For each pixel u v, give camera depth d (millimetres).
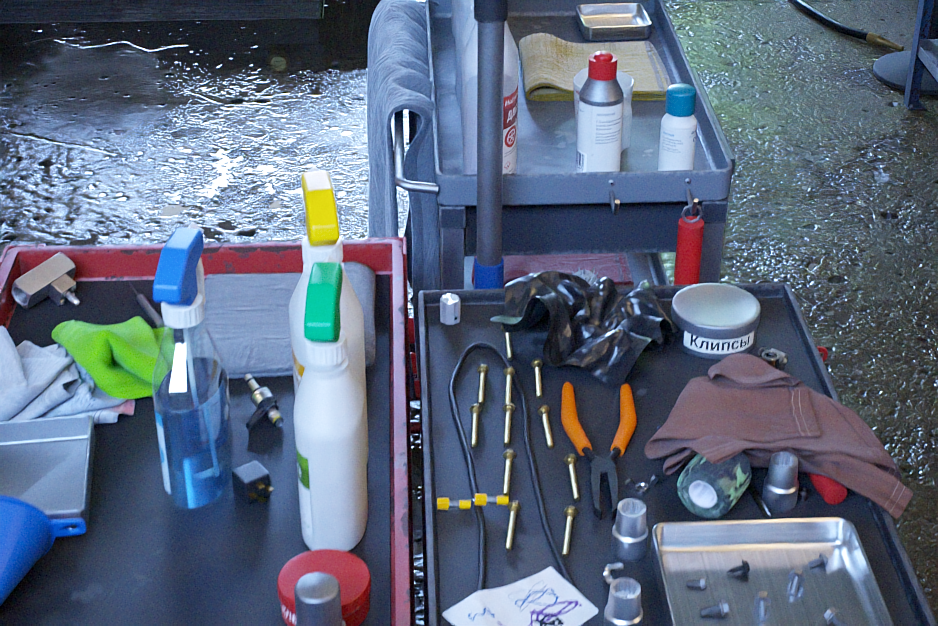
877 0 4918
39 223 3660
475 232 1934
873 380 3101
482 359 1601
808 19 4779
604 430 1496
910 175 3873
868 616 1269
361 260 1792
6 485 1457
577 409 1526
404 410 1501
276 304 1718
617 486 1401
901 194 3786
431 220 2082
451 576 1318
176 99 4266
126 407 1564
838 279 3439
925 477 2834
